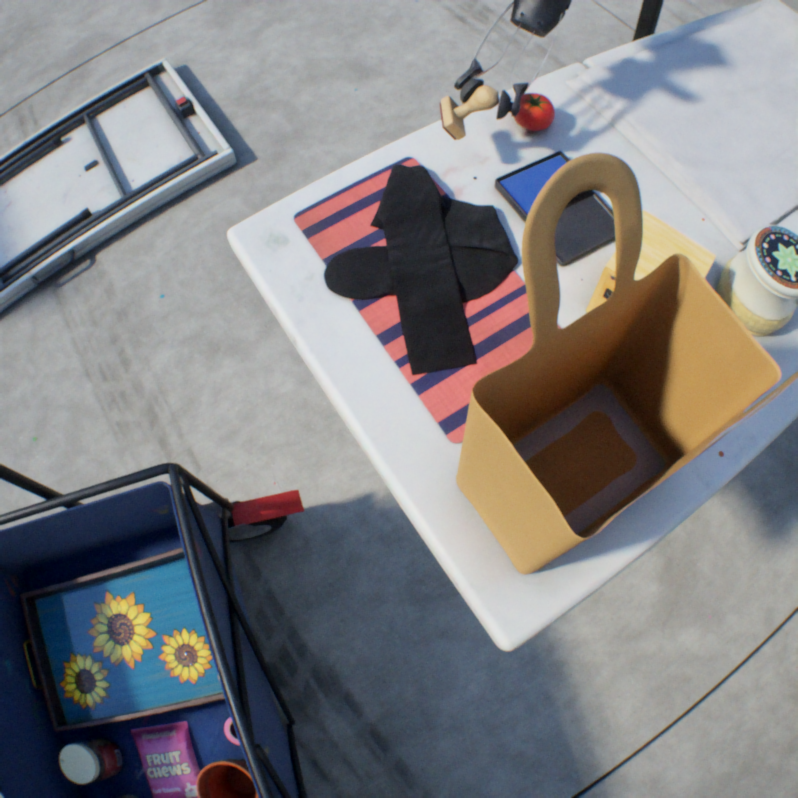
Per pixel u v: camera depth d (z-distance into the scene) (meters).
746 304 0.680
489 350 0.721
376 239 0.781
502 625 0.617
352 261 0.768
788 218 0.779
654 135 0.826
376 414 0.703
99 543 1.131
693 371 0.535
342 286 0.756
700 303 0.475
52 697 0.973
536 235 0.371
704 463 0.664
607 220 0.779
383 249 0.772
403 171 0.802
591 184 0.368
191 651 1.026
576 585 0.627
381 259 0.767
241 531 1.273
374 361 0.725
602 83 0.868
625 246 0.414
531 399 0.564
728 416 0.518
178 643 1.032
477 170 0.818
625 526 0.645
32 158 1.809
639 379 0.632
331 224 0.792
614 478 0.664
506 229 0.782
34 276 1.631
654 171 0.811
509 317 0.735
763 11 0.938
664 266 0.476
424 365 0.715
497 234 0.764
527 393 0.534
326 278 0.762
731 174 0.799
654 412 0.639
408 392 0.710
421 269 0.757
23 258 1.653
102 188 1.752
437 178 0.815
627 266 0.432
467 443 0.516
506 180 0.793
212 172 1.750
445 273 0.754
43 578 1.131
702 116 0.844
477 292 0.745
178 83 1.861
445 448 0.686
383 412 0.704
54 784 0.900
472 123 0.850
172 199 1.744
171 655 1.024
